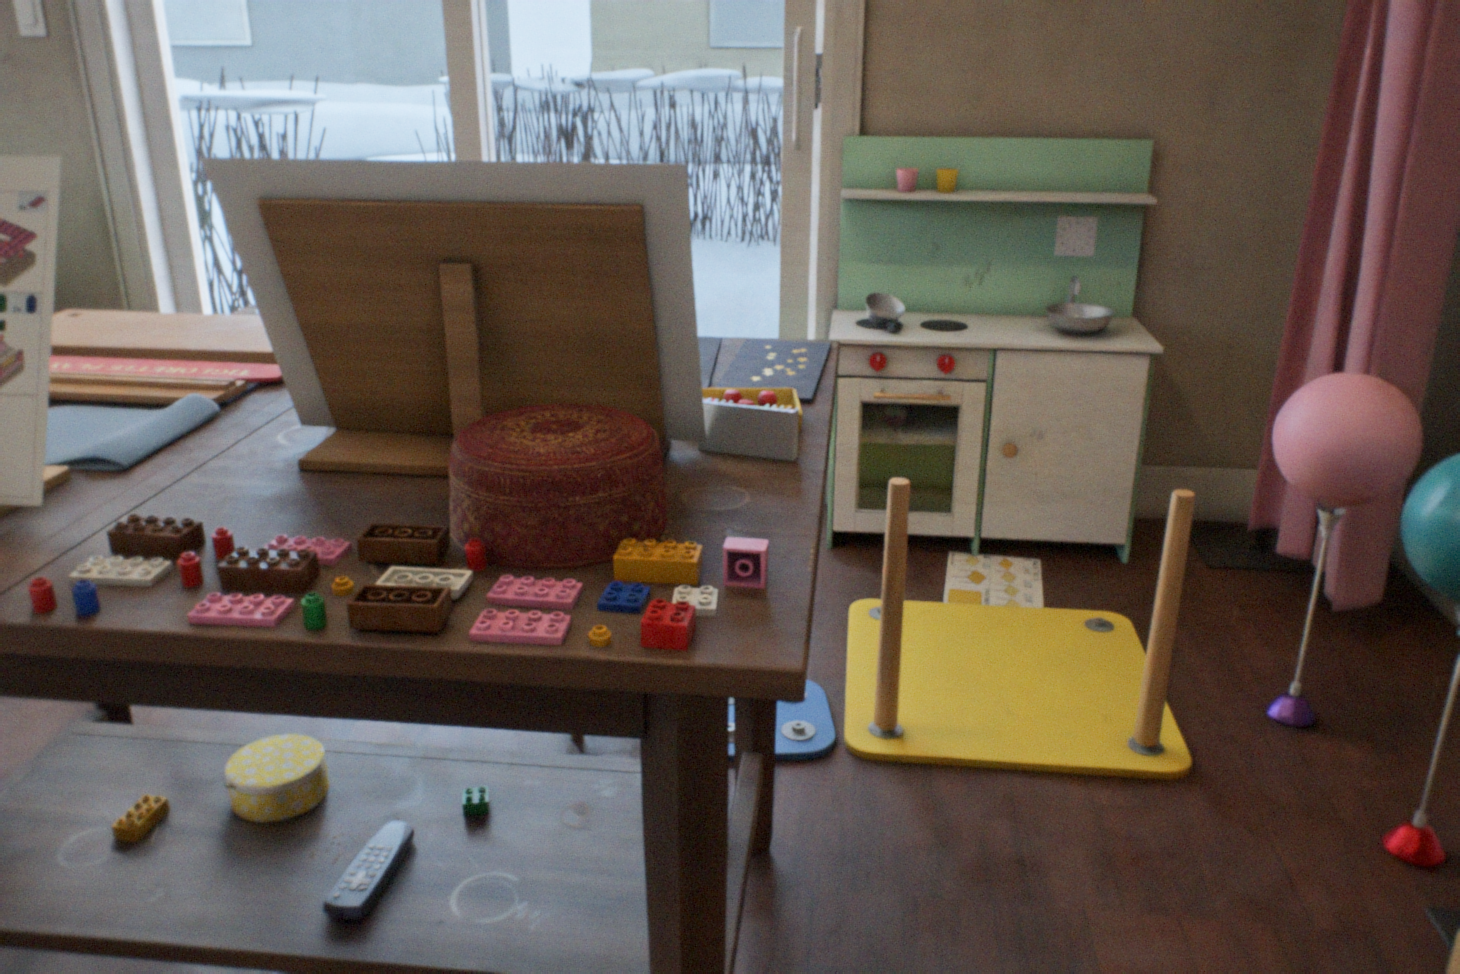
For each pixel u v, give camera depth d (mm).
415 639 806
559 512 898
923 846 1778
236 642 811
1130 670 2237
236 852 1403
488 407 1151
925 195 2655
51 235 1003
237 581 874
